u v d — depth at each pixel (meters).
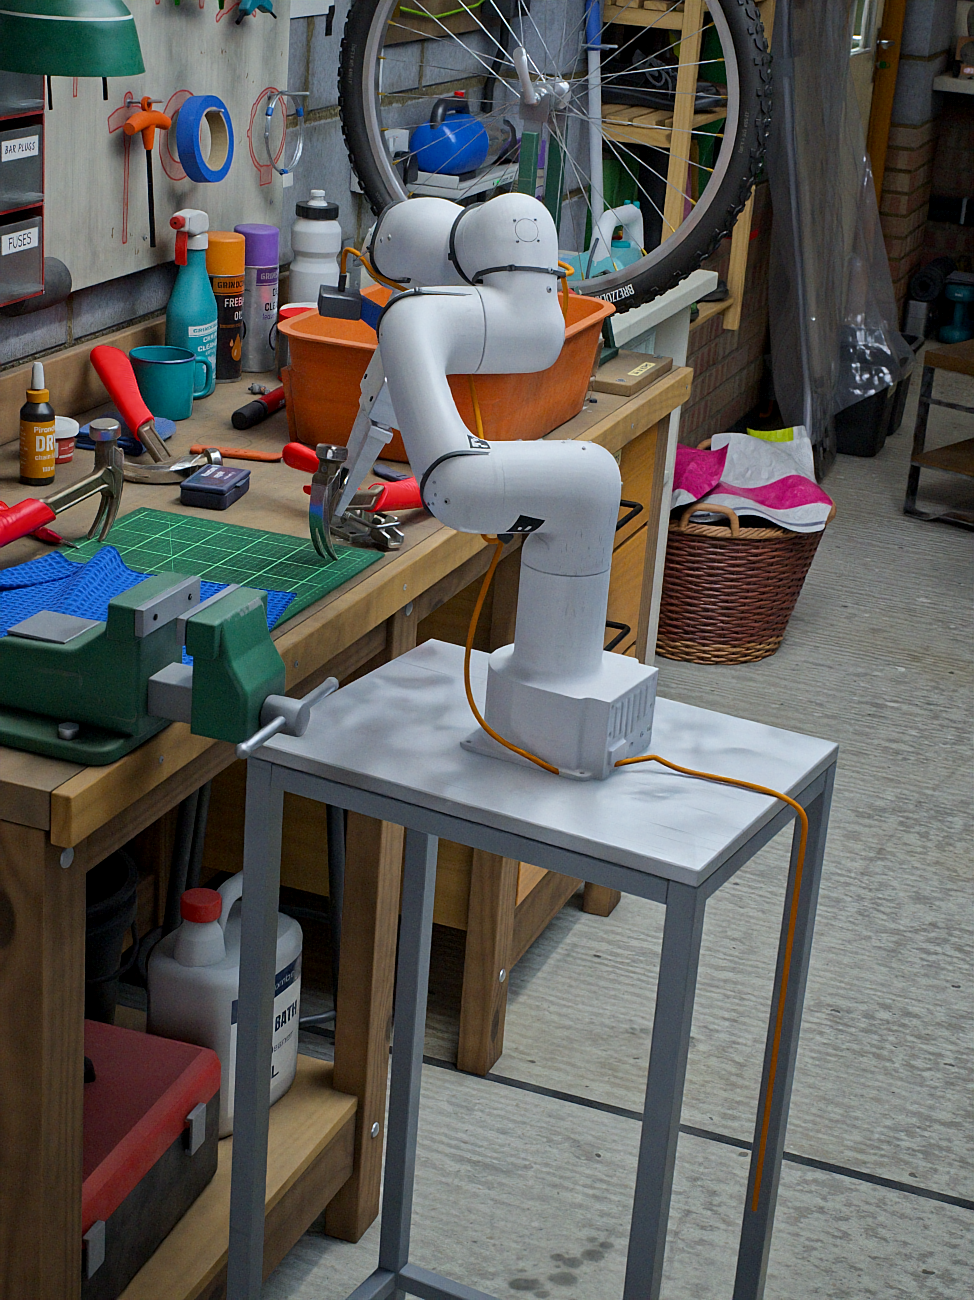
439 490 1.931
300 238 3.299
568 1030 3.322
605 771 1.999
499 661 2.044
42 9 2.046
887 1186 2.998
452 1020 3.325
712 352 6.019
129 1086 2.407
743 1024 3.376
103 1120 2.343
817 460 6.420
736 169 3.143
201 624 1.842
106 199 2.843
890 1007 3.457
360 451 2.343
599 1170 2.986
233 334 3.103
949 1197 2.984
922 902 3.806
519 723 2.009
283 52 3.227
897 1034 3.381
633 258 3.875
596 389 3.229
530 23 4.152
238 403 3.028
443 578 2.661
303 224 3.296
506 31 4.026
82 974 1.963
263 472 2.732
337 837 2.851
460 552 2.594
